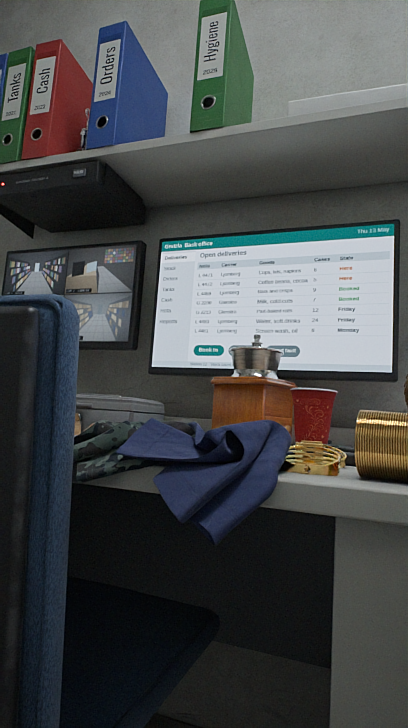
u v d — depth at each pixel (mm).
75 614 743
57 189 1108
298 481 388
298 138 947
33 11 1602
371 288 941
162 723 1083
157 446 456
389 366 907
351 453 583
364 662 377
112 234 1350
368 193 1113
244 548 1025
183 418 1131
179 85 1347
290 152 997
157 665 613
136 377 1253
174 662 632
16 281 1264
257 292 1023
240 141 970
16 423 395
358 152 981
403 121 874
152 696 558
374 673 374
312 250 994
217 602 1028
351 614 386
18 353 399
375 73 1151
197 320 1062
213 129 967
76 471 461
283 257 1014
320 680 993
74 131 1222
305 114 901
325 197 1148
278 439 453
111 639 665
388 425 419
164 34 1394
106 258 1174
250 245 1045
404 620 372
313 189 1145
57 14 1560
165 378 1223
